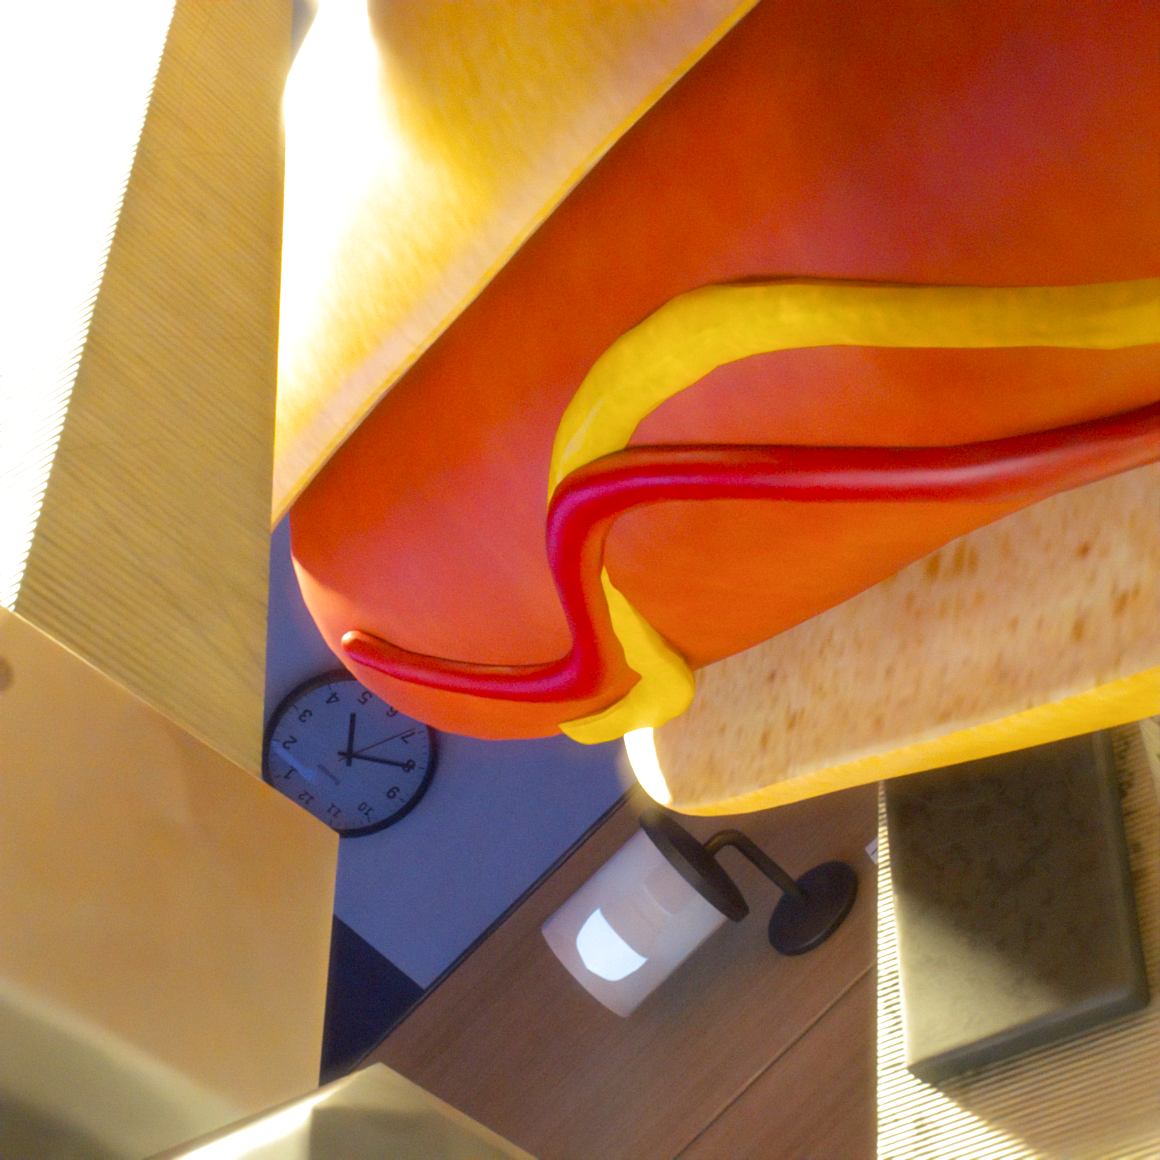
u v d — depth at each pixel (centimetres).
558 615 12.1
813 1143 205.7
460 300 9.8
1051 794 13.7
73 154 8.5
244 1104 6.0
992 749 11.6
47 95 9.1
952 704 11.5
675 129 9.2
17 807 5.8
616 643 12.0
